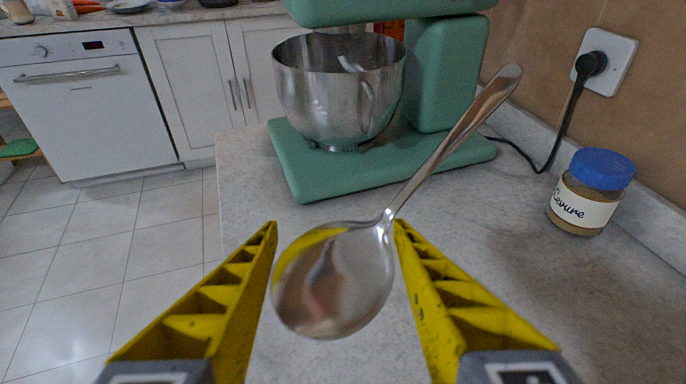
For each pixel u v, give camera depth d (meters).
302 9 0.478
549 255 0.509
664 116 0.480
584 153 0.506
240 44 1.808
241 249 0.133
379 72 0.519
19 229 1.815
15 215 1.898
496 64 0.765
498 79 0.209
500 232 0.545
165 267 1.616
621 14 0.506
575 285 0.469
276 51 0.607
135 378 0.072
